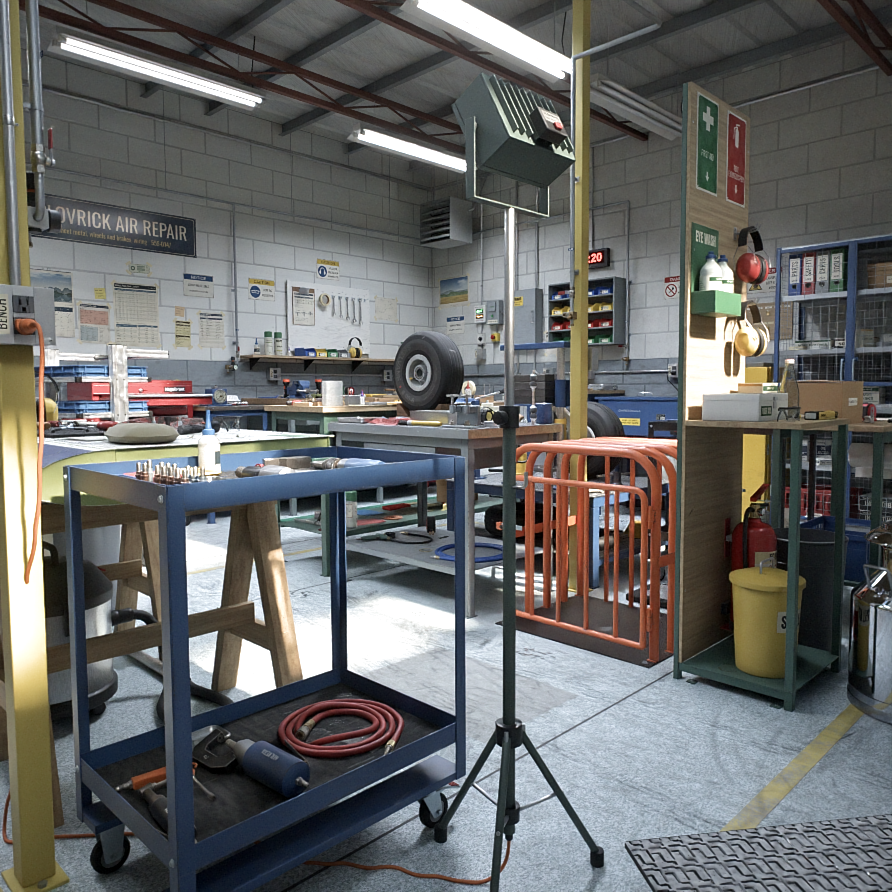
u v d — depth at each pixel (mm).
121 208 5302
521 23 4404
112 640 1915
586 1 3324
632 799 1731
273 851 1336
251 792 1402
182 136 5603
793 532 2161
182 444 1676
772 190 5128
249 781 1441
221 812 1336
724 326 2545
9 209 1334
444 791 1770
